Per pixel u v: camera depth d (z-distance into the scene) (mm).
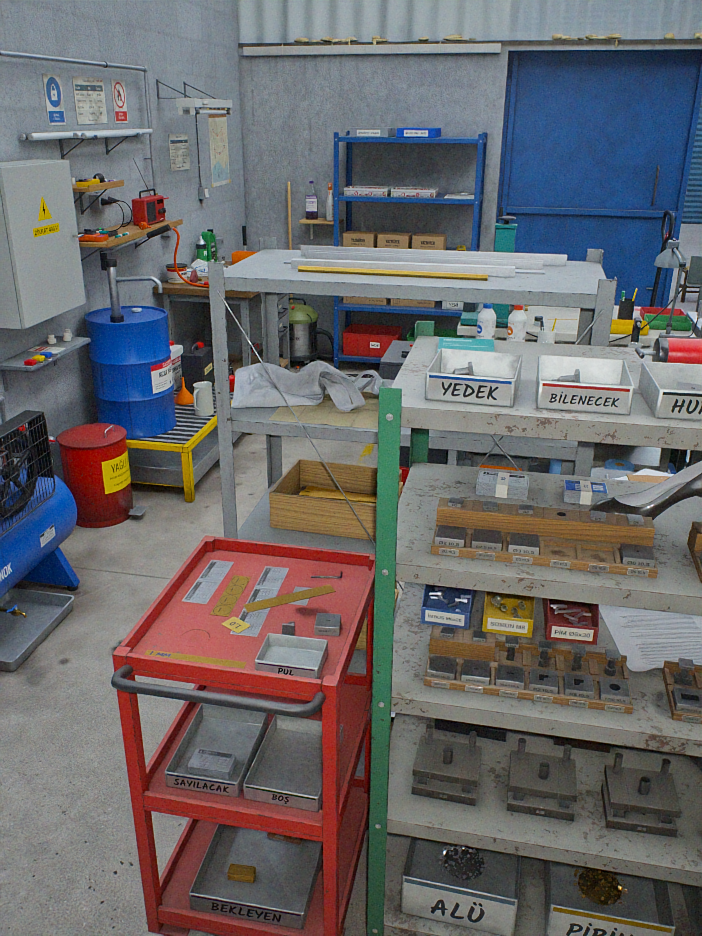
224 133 5715
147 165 4615
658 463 4076
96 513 3806
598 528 1414
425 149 5840
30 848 2172
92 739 2549
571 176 5889
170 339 4943
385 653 1455
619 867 1538
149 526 3855
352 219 6138
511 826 1599
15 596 3252
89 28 3901
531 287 1681
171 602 1739
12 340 3522
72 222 3590
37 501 2997
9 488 3009
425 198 5554
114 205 4287
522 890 1812
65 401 3985
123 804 2311
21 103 3437
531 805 1619
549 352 1561
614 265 6063
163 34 4666
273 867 1919
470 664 1537
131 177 4443
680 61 5476
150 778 1726
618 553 1385
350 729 1876
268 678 1469
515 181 5979
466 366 1413
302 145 6004
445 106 5704
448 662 1543
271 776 1739
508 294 1660
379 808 1602
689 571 1363
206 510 4013
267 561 1900
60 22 3663
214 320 1811
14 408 3580
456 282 1725
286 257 2006
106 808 2298
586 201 5933
